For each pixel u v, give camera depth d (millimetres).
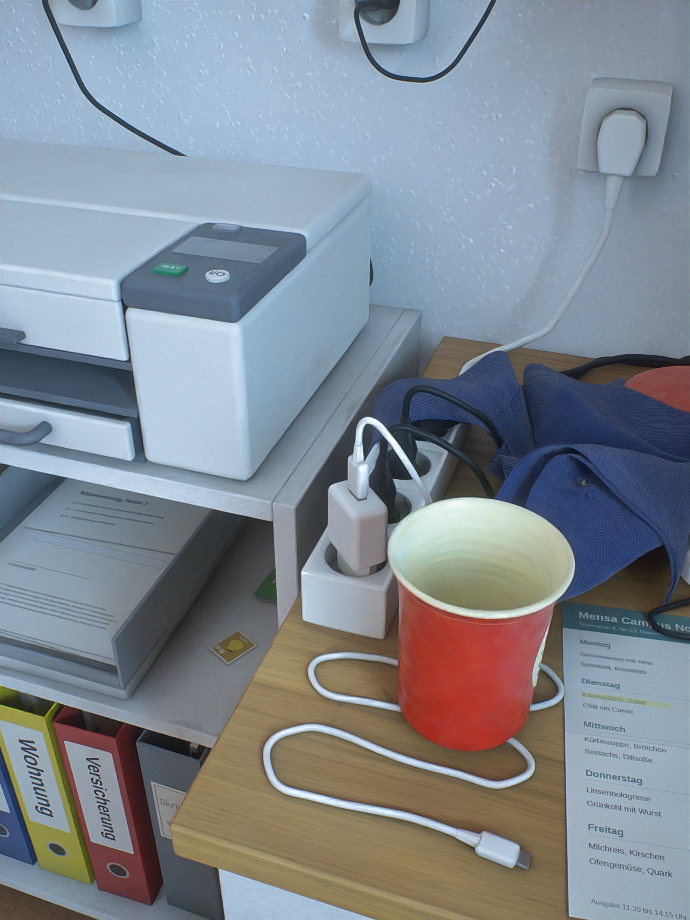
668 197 788
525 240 850
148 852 1054
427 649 428
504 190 831
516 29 755
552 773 456
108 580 924
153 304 587
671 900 398
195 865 1020
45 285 607
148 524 1001
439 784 450
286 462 676
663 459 590
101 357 632
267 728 478
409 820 430
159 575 931
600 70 751
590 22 735
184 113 891
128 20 833
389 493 561
